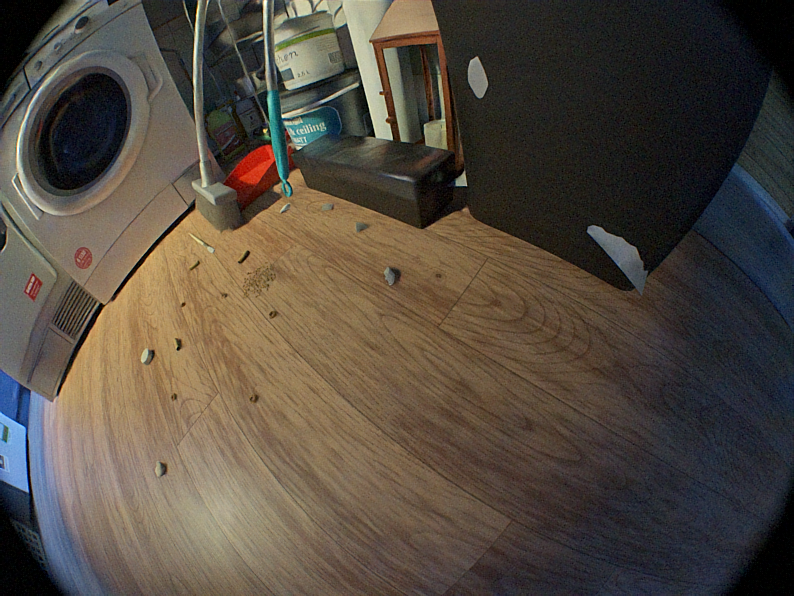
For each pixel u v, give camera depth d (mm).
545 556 122
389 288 310
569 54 104
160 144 425
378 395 241
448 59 177
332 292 322
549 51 113
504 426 203
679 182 109
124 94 240
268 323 313
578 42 90
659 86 70
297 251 380
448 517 166
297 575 139
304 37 312
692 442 122
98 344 390
